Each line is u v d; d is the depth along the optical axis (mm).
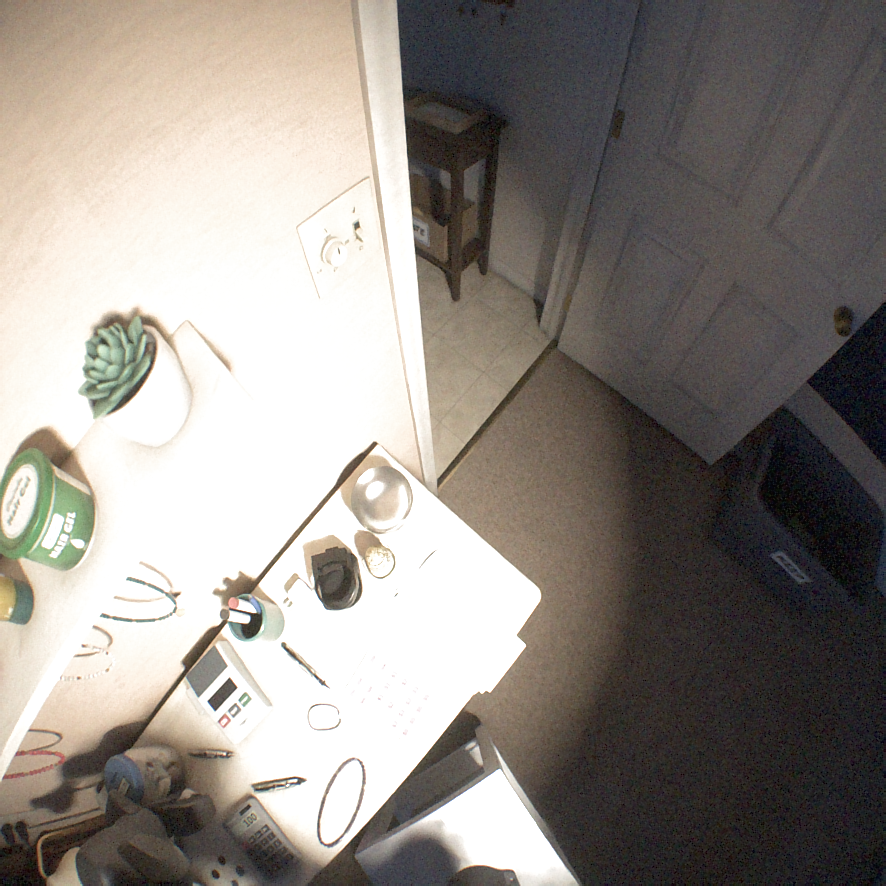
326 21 265
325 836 564
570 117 1191
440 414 1746
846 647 1325
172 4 158
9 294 178
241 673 637
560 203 1506
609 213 1195
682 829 1098
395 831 695
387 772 621
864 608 1009
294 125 322
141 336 248
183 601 586
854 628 1356
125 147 205
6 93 100
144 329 267
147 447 298
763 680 1309
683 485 1641
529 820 694
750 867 985
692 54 669
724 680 1323
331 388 651
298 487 731
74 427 289
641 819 1130
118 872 270
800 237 798
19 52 91
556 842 916
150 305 308
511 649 707
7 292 176
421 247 1875
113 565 257
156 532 283
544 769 1225
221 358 424
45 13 89
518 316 1961
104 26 130
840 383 992
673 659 1367
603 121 996
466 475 1645
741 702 1282
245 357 457
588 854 1087
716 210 933
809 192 698
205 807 488
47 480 212
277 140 319
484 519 1578
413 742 645
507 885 623
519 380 1817
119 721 546
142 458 294
